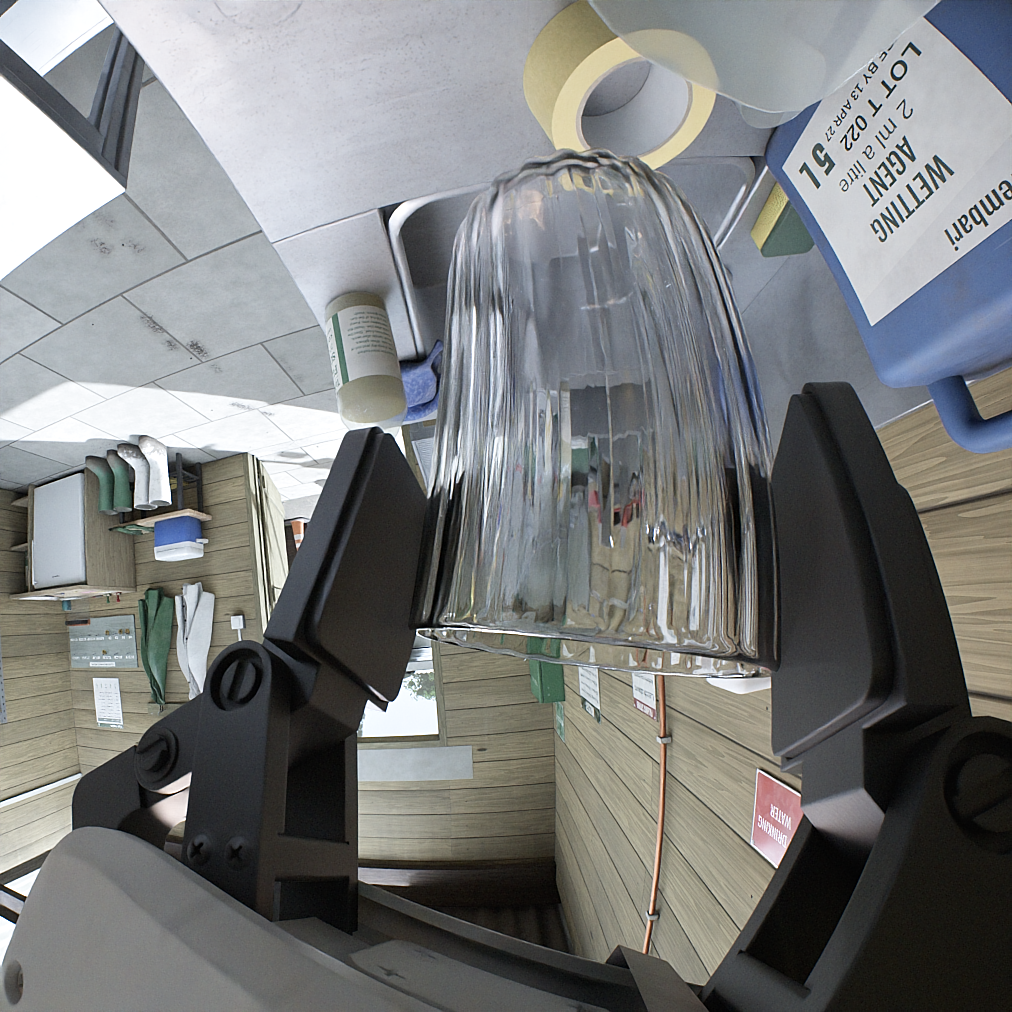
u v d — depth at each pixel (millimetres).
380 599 70
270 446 3210
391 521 73
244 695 60
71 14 460
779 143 157
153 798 69
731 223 268
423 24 161
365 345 412
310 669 62
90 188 359
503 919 2082
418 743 2607
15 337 1602
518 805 2323
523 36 158
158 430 2728
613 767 1237
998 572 118
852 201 122
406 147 255
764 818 426
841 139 108
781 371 354
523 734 2373
